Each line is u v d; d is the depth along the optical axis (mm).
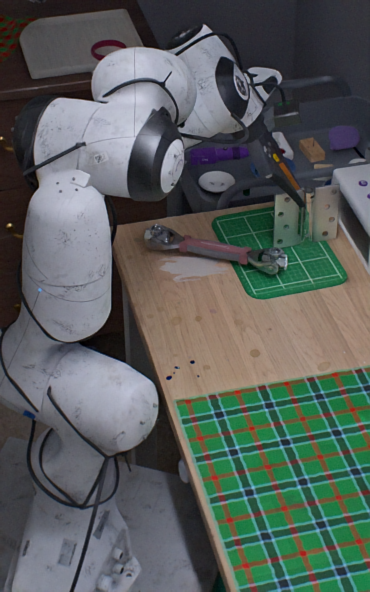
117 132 1596
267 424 1933
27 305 1639
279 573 1716
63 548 1809
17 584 1813
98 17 2856
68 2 2933
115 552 1847
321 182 2629
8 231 2810
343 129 2749
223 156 2683
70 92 2666
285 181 2170
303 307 2150
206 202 2457
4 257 2849
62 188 1589
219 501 1815
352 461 1873
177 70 1727
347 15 2896
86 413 1664
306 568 1723
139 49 1698
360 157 2695
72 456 1715
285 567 1724
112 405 1656
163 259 2259
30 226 1592
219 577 1951
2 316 2935
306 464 1868
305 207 2231
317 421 1937
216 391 1991
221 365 2038
